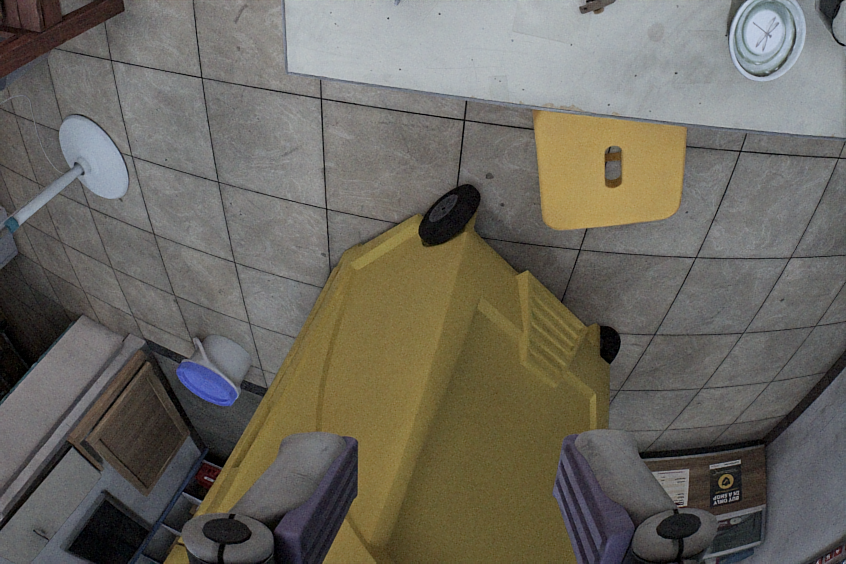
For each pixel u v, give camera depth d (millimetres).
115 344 2548
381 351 1067
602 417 1128
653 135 812
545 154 883
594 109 528
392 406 853
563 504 59
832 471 826
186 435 2759
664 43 481
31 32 1295
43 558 1194
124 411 2178
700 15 459
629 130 822
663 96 499
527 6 512
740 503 1223
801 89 441
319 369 1138
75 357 2380
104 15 1537
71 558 1402
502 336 1134
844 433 928
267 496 53
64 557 1353
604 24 494
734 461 1505
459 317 1050
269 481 59
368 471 706
